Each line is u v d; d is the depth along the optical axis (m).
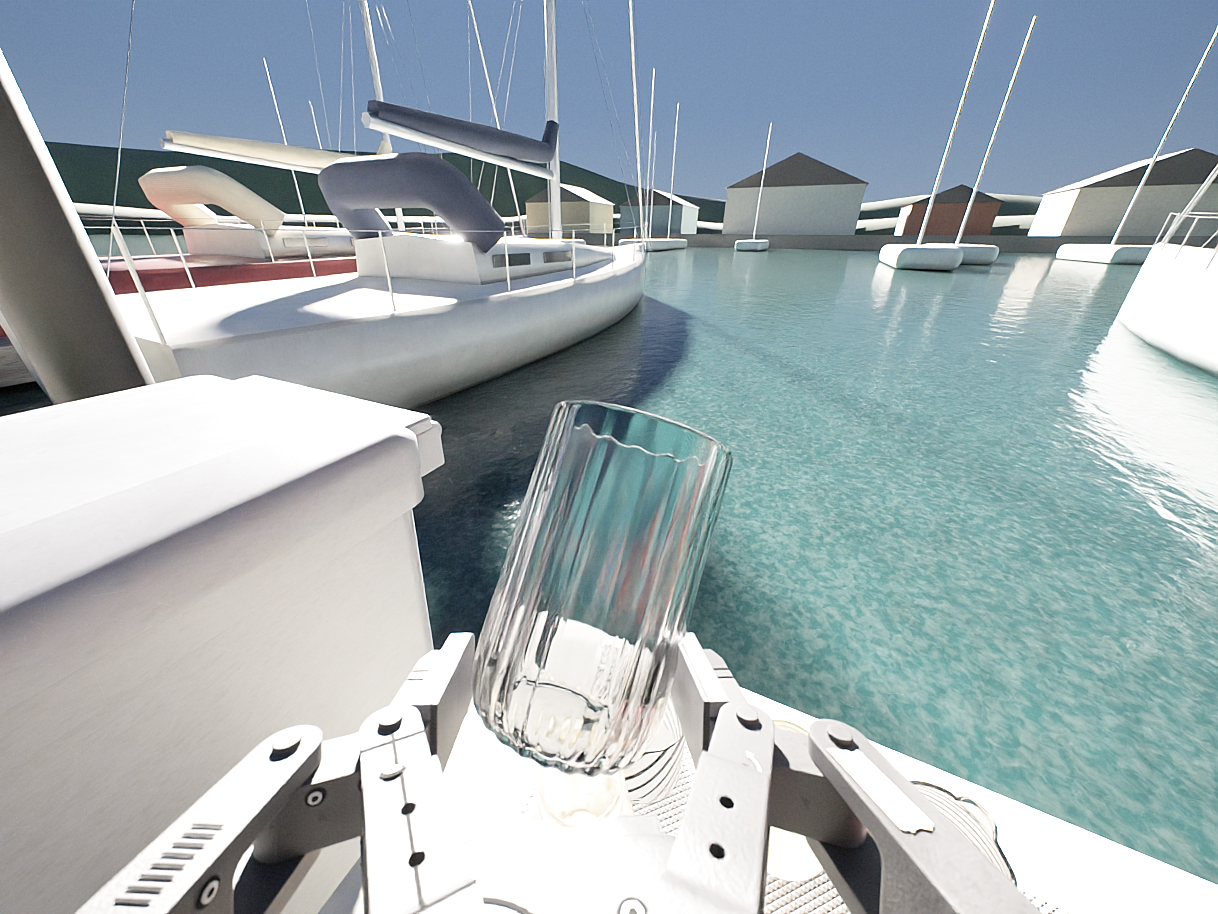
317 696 0.486
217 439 0.442
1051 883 0.344
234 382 0.644
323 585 0.458
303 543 0.412
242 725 0.415
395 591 0.558
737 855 0.063
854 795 0.081
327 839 0.087
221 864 0.067
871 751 0.090
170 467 0.389
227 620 0.366
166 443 0.433
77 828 0.320
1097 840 0.403
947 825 0.074
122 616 0.301
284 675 0.443
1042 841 0.372
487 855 0.068
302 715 0.474
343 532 0.449
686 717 0.122
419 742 0.090
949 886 0.064
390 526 0.523
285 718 0.456
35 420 0.481
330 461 0.434
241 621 0.390
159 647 0.327
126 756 0.337
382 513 0.490
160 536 0.325
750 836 0.066
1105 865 0.359
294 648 0.445
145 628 0.314
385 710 0.099
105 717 0.319
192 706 0.371
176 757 0.369
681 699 0.128
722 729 0.095
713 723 0.104
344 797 0.088
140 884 0.062
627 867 0.067
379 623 0.546
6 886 0.294
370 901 0.056
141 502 0.347
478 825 0.372
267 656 0.421
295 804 0.084
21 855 0.297
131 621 0.306
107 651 0.298
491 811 0.380
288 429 0.466
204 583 0.341
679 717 0.130
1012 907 0.062
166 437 0.445
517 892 0.063
